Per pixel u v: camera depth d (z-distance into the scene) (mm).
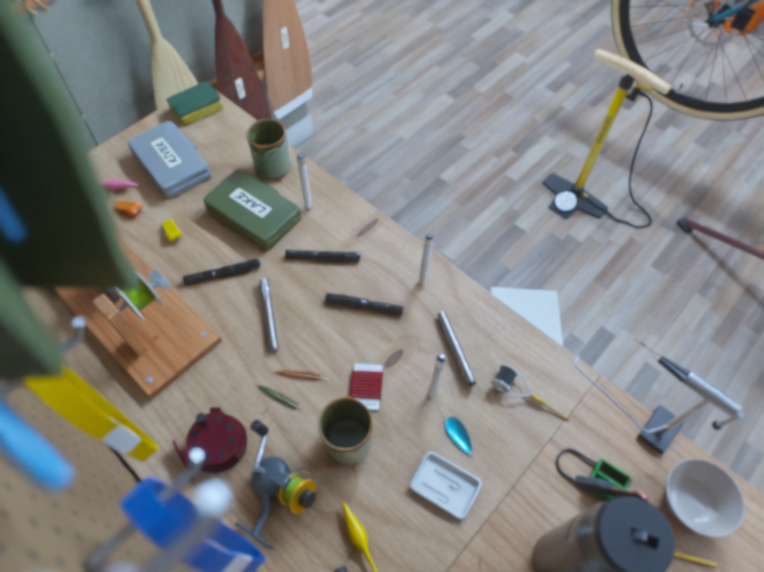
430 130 2419
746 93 2561
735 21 1630
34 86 133
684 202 2222
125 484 587
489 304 937
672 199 2230
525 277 2034
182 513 407
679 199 2230
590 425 831
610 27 2809
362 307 920
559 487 785
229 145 1122
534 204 2211
